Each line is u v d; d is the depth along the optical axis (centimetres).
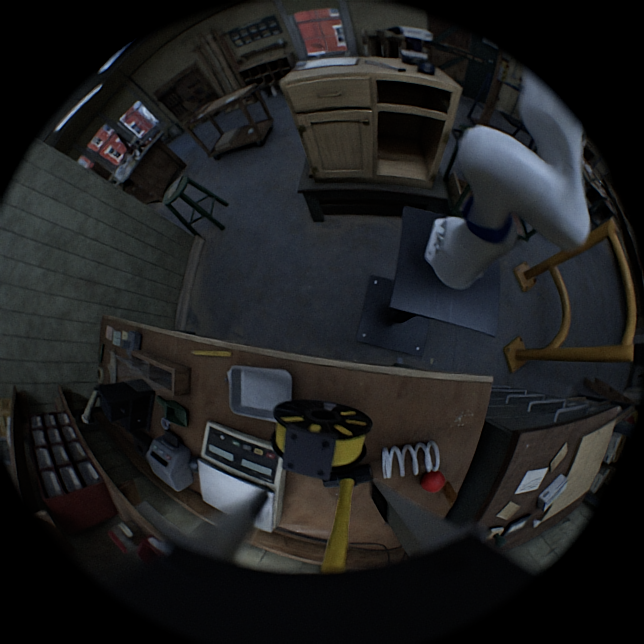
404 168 87.3
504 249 22.8
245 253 162.5
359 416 37.4
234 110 226.1
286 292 149.4
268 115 157.8
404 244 47.8
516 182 11.1
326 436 26.0
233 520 5.6
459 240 31.7
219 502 41.8
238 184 177.9
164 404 54.0
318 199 124.0
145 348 64.9
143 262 115.4
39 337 37.3
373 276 134.1
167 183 208.1
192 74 110.0
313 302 143.7
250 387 51.4
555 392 83.3
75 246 55.6
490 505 23.4
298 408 38.8
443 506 34.8
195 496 52.0
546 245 94.6
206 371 55.6
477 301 41.7
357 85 36.4
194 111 214.6
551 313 92.4
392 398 43.1
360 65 31.0
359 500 41.3
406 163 87.2
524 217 14.6
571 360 44.0
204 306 167.5
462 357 115.1
